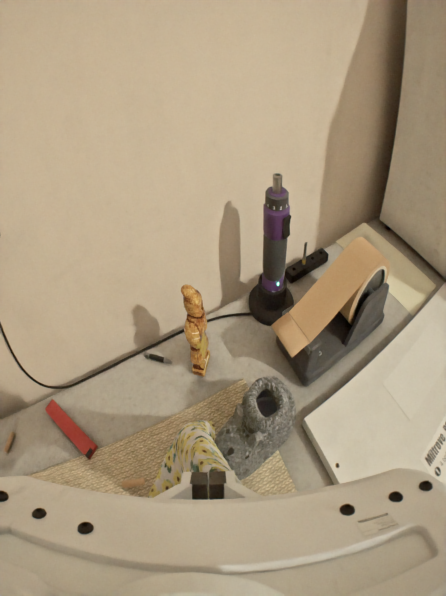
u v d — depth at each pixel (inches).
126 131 11.91
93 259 14.61
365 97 15.27
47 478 13.14
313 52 12.55
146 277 16.52
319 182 17.77
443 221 13.50
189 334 13.40
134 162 12.81
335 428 11.26
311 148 16.02
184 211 15.20
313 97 14.11
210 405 14.21
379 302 12.66
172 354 16.94
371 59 13.75
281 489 10.76
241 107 13.15
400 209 17.30
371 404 11.31
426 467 8.43
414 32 10.61
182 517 3.39
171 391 15.39
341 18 11.73
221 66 11.71
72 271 14.48
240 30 10.98
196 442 8.53
